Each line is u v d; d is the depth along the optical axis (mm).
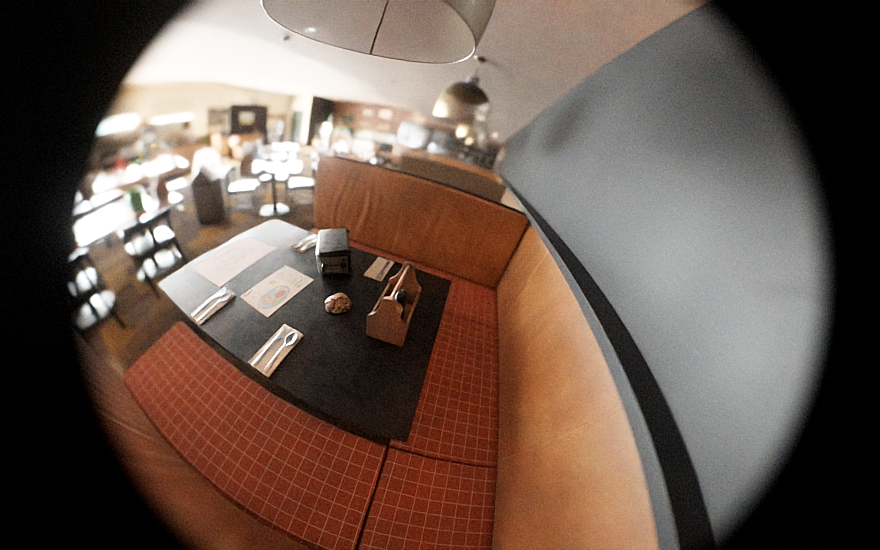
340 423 973
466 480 627
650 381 342
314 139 7974
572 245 1000
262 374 475
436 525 454
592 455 337
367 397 568
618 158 724
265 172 1942
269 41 1115
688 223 362
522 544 309
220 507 175
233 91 4104
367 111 9087
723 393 176
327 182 1503
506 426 779
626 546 122
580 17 538
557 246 956
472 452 737
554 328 753
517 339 1048
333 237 965
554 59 1104
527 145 3000
